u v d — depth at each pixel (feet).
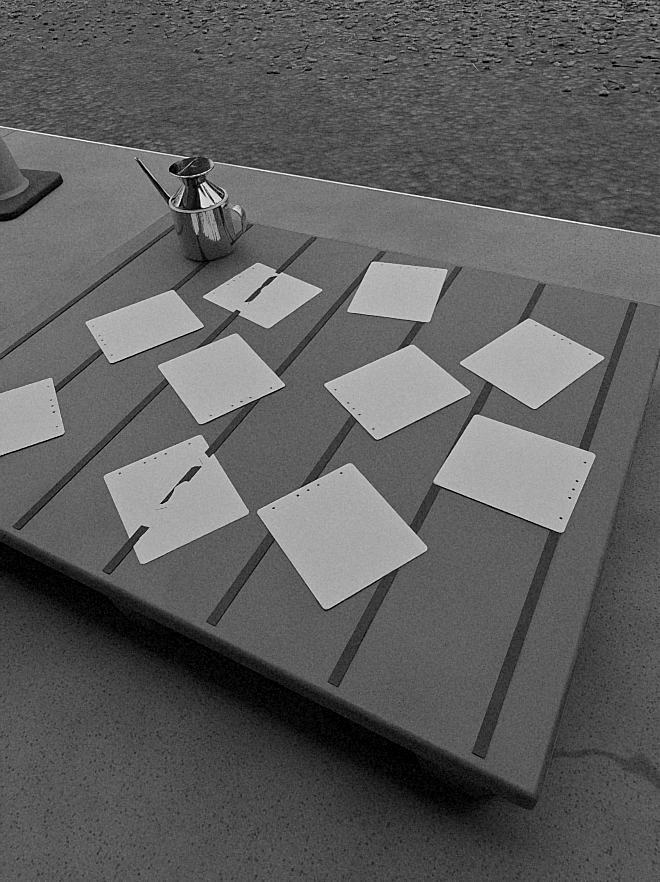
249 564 2.413
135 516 2.610
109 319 3.610
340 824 2.200
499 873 2.073
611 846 2.104
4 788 2.351
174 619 2.284
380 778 2.292
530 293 3.533
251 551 2.458
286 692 2.532
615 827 2.141
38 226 5.498
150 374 3.254
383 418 2.910
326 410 2.982
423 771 2.299
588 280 4.391
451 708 1.998
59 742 2.454
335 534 2.479
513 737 1.926
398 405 2.964
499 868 2.082
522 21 8.726
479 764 1.880
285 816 2.228
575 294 3.499
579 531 2.425
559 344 3.200
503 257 4.667
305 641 2.186
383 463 2.729
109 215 5.556
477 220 5.074
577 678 2.496
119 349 3.406
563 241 4.768
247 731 2.437
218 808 2.259
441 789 2.255
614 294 4.257
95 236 5.304
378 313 3.486
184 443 2.887
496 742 1.920
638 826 2.138
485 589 2.279
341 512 2.552
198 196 3.767
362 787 2.276
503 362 3.131
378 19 9.393
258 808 2.250
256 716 2.474
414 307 3.503
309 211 5.366
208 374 3.212
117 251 4.166
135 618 2.702
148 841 2.201
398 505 2.567
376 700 2.030
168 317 3.586
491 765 1.876
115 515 2.626
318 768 2.329
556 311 3.402
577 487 2.563
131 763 2.383
